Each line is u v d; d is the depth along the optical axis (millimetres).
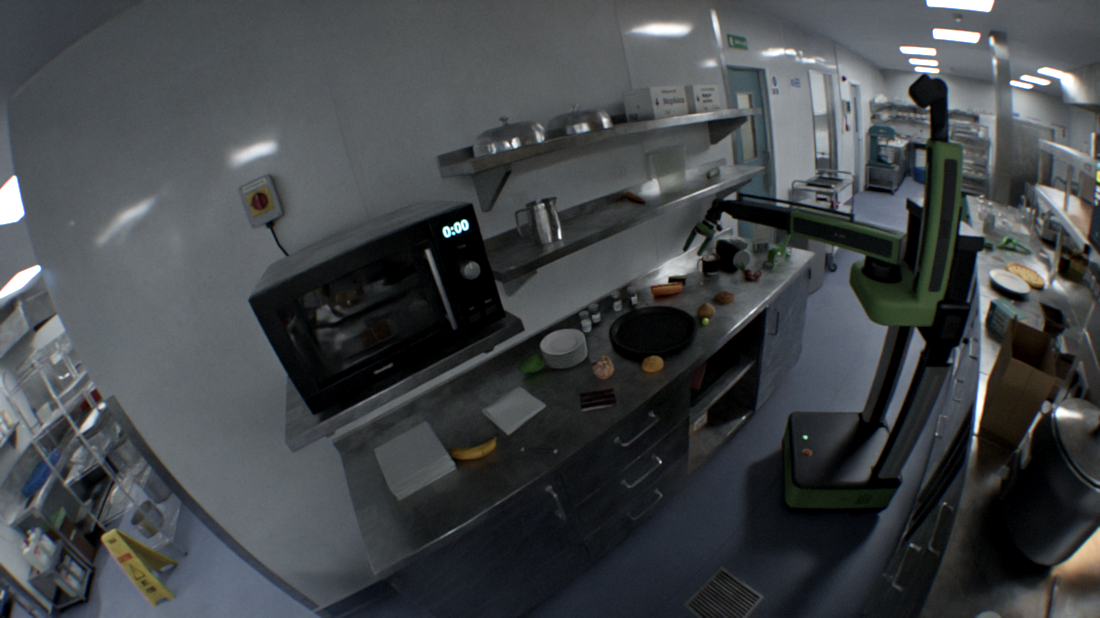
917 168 5451
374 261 728
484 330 943
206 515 936
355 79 923
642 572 1433
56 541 934
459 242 823
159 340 771
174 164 683
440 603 970
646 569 1441
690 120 1366
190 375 855
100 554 1407
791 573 1196
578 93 1365
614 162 1563
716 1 2097
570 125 1139
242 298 919
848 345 2315
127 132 550
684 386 1333
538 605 1386
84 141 452
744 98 3189
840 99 3936
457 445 1165
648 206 1430
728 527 1507
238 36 664
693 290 1720
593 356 1443
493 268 1156
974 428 618
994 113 3677
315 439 725
